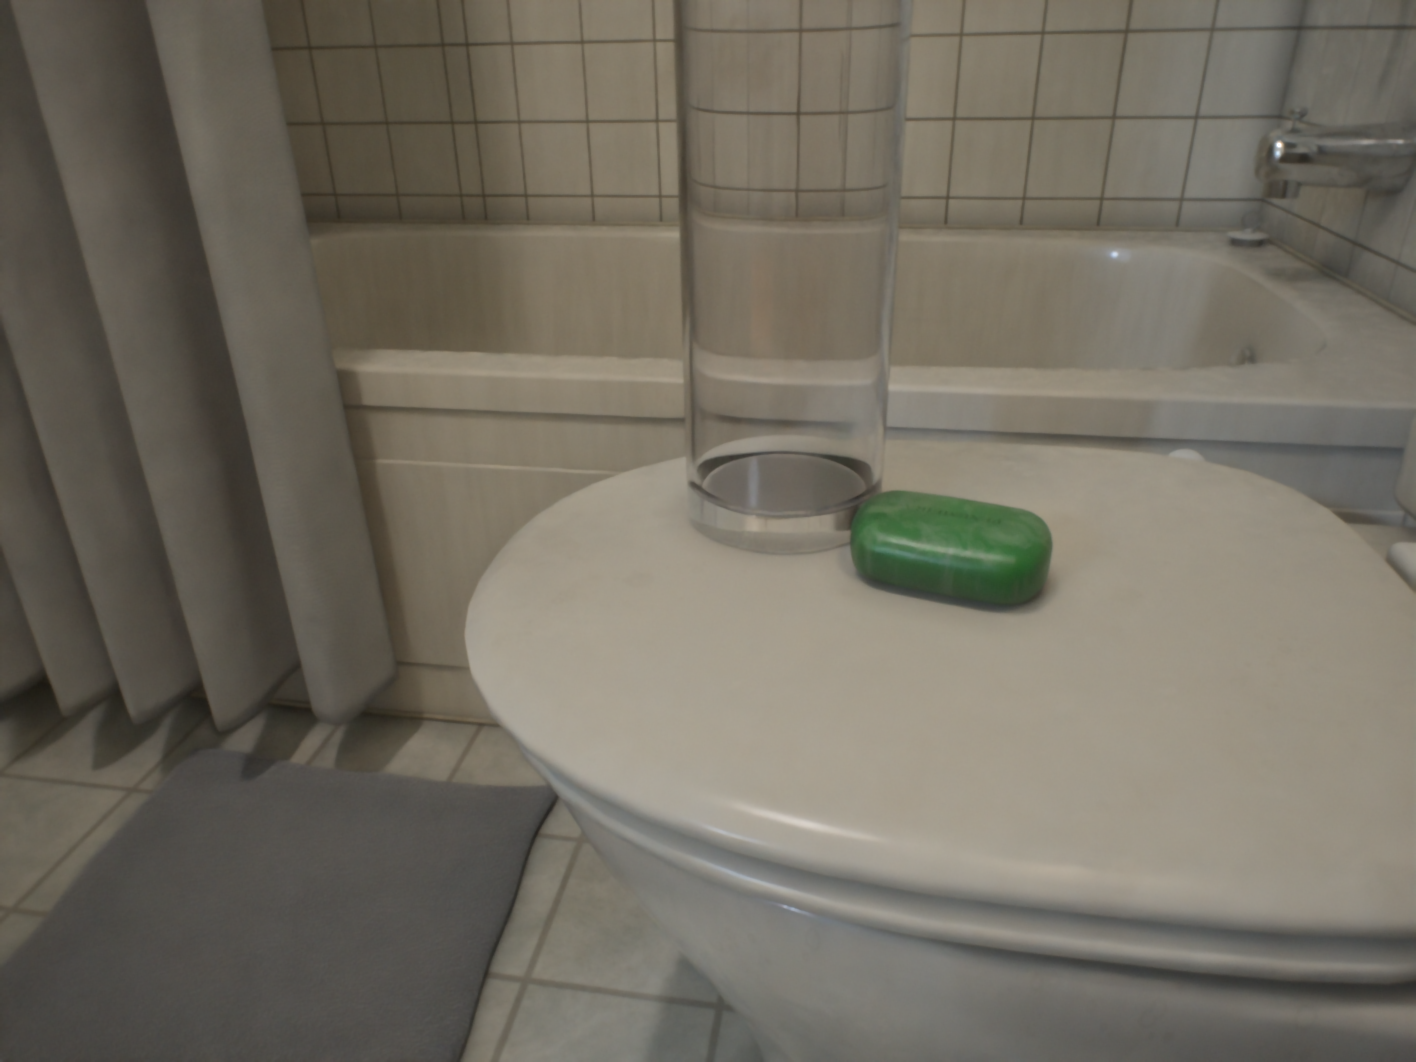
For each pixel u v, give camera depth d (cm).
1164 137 139.3
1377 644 40.1
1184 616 42.2
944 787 33.4
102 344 84.3
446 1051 71.3
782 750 35.2
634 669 39.7
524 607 44.5
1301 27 130.6
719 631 41.9
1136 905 30.1
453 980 76.7
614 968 78.6
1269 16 131.2
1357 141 100.6
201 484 85.3
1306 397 79.1
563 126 152.4
